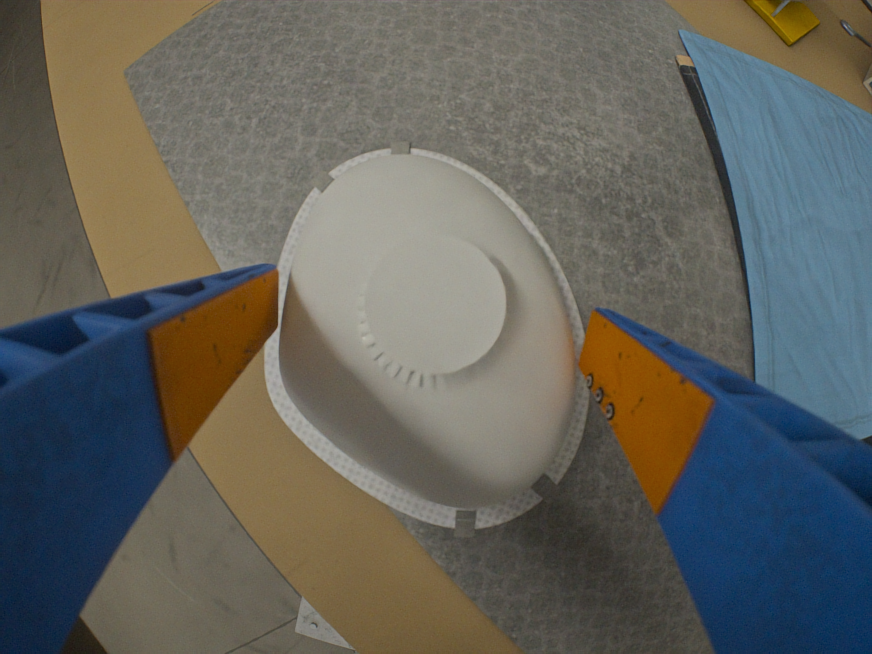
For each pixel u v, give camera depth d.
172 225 0.125
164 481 0.946
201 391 0.062
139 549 0.910
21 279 1.001
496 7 0.141
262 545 0.112
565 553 0.114
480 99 0.133
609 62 0.139
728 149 0.132
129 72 0.133
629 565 0.114
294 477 0.116
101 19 0.140
